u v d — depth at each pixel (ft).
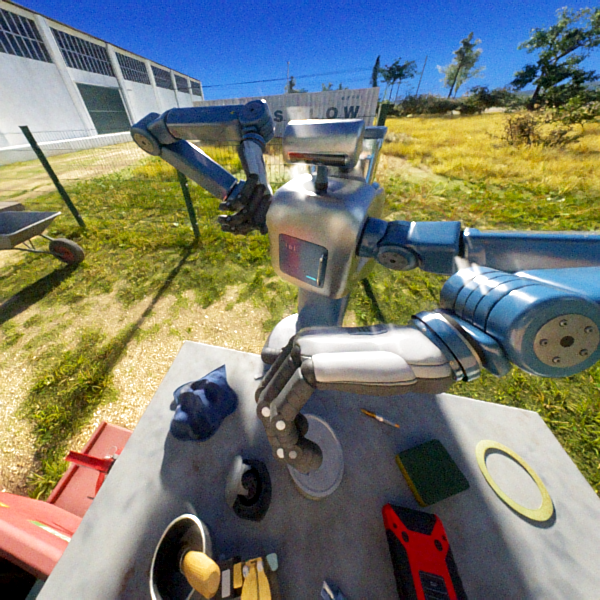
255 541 1.101
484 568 1.007
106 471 2.127
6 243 7.186
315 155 1.729
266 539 1.105
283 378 0.689
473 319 0.651
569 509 1.139
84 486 3.072
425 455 1.272
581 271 0.671
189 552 0.927
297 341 0.735
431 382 0.562
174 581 1.012
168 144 2.316
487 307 0.613
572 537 1.066
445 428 1.448
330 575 1.011
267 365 1.870
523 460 1.296
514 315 0.548
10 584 1.754
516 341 0.541
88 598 0.991
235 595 0.910
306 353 0.677
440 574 0.936
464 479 1.184
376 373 0.572
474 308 0.647
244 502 1.176
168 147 2.293
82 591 1.006
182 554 0.955
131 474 1.332
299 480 1.130
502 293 0.602
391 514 1.080
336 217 1.836
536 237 1.212
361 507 1.179
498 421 1.467
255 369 1.845
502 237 1.315
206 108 1.828
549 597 0.941
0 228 8.310
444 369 0.570
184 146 2.360
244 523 1.152
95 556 1.086
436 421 1.483
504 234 1.321
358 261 2.329
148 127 2.116
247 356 1.948
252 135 1.558
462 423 1.467
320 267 2.039
